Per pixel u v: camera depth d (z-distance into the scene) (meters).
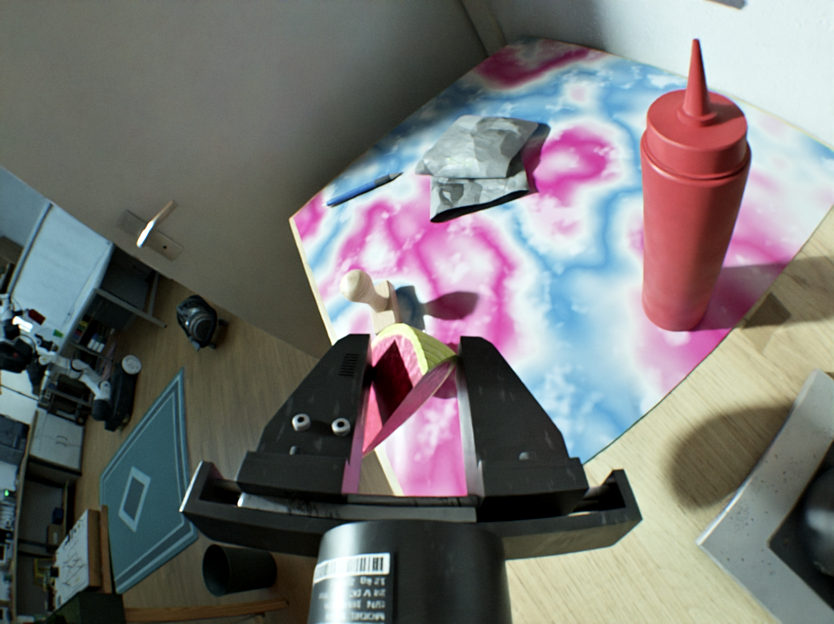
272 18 0.482
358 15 0.542
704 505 0.174
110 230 0.569
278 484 0.097
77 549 0.712
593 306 0.276
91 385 2.558
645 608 0.162
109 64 0.390
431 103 0.553
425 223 0.418
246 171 0.652
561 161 0.358
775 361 0.183
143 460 2.216
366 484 1.260
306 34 0.529
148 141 0.514
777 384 0.177
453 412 0.297
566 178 0.345
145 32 0.391
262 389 1.799
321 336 1.046
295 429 0.122
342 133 0.696
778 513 0.137
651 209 0.153
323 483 0.098
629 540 0.190
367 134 0.722
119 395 2.615
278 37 0.511
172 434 2.113
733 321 0.210
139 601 1.603
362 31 0.567
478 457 0.115
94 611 0.547
